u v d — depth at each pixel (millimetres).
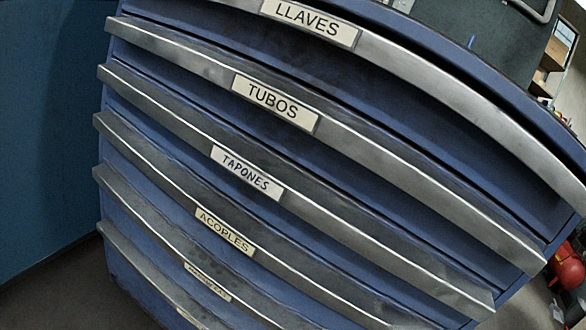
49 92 405
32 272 565
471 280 243
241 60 281
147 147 380
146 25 319
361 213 277
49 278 591
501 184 205
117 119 407
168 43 274
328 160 277
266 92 243
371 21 202
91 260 733
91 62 469
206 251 410
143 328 642
